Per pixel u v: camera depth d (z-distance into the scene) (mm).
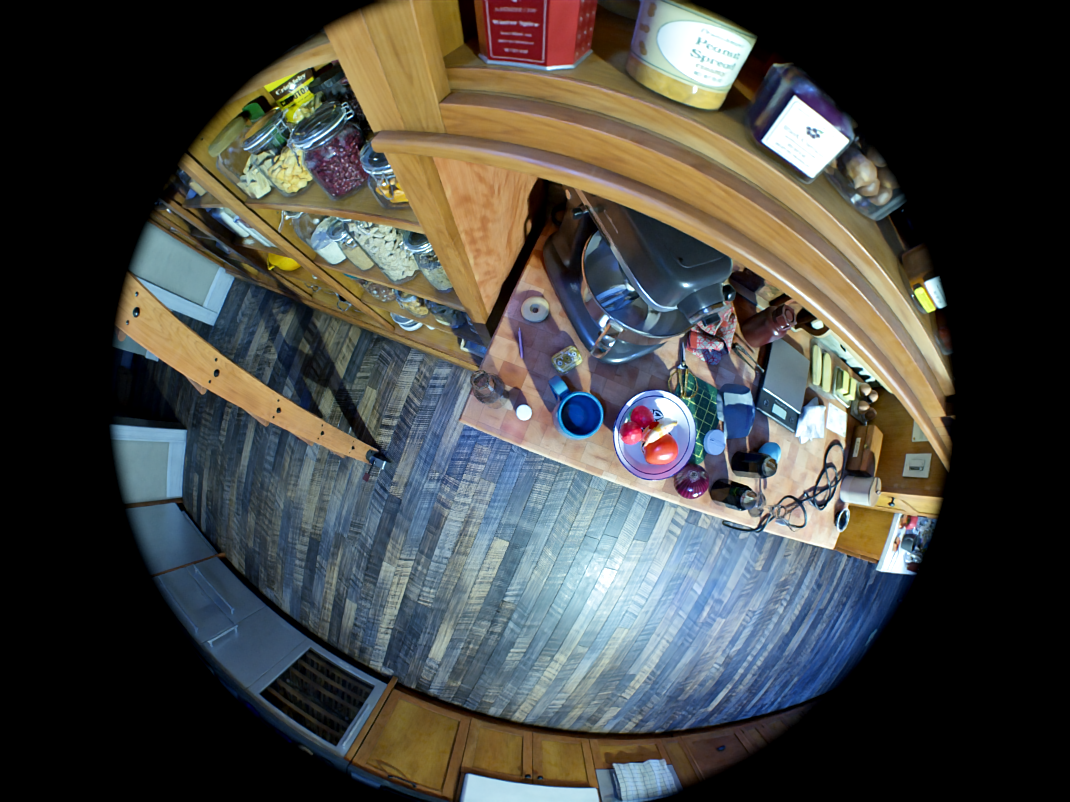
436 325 1080
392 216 399
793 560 1478
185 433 1530
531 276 697
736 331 688
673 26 69
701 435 660
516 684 1405
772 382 652
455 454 1557
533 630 1454
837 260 142
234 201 379
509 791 651
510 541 1513
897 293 121
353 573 1477
